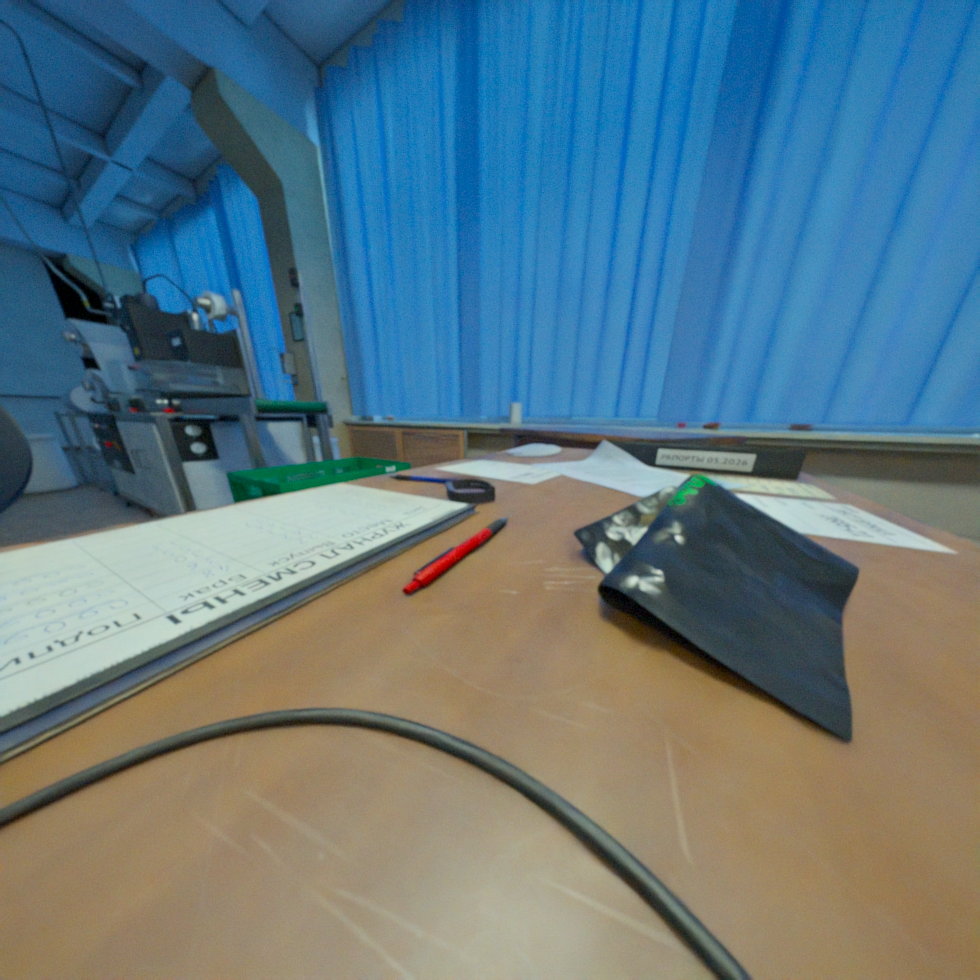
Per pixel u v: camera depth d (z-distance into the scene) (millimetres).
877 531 273
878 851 71
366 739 94
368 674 117
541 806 78
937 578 194
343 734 95
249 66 2586
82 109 3457
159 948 57
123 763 84
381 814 76
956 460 1726
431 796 80
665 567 150
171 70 2423
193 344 1593
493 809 77
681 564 153
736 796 81
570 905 62
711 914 61
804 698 104
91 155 4077
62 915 60
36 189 4716
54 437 2876
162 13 2159
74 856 68
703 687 113
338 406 3751
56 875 65
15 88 3240
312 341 1472
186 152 4011
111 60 2920
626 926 60
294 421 2081
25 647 118
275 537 226
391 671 119
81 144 3667
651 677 117
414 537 234
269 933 58
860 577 194
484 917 61
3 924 59
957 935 59
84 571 175
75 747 90
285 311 3375
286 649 129
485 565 204
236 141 2700
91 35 2775
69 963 55
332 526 250
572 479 489
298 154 2949
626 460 636
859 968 56
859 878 66
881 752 92
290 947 57
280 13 2607
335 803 78
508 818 76
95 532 251
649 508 210
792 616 141
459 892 64
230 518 265
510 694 109
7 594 152
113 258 5679
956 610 161
